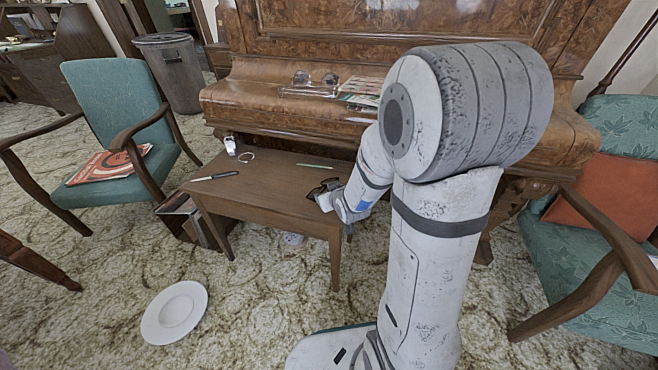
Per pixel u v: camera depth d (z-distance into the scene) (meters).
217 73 1.747
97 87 1.334
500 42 0.153
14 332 0.989
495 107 0.133
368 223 1.416
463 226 0.177
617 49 1.287
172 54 2.209
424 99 0.138
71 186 1.167
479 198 0.169
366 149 0.280
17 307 1.066
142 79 1.356
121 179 1.215
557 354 0.908
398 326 0.264
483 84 0.131
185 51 2.278
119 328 0.996
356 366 0.436
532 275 1.153
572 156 0.702
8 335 0.980
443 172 0.156
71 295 1.105
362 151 0.292
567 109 0.800
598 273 0.633
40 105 2.903
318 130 0.920
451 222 0.176
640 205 0.810
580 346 0.927
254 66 1.128
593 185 0.842
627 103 0.795
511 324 0.989
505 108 0.135
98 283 1.149
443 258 0.194
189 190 0.848
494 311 1.029
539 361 0.892
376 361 0.338
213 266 1.211
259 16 0.989
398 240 0.231
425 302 0.222
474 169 0.154
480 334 0.963
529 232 0.999
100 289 1.126
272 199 0.805
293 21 0.968
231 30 1.059
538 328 0.809
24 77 2.640
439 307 0.222
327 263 1.216
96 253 1.279
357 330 0.552
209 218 0.975
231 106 0.974
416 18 0.840
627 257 0.563
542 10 0.731
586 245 0.883
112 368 0.891
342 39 0.939
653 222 0.822
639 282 0.528
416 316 0.235
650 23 0.986
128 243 1.326
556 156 0.716
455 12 0.797
